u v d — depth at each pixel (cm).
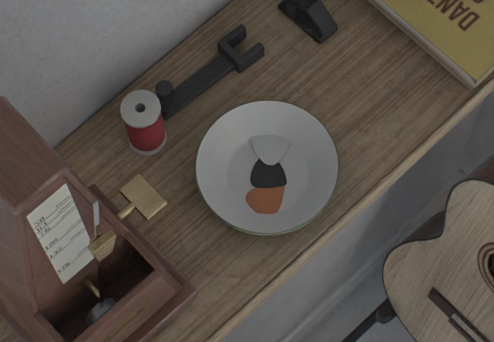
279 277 87.3
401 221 207.0
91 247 72.1
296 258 87.9
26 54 79.8
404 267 184.7
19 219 67.3
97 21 83.7
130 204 84.2
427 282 182.0
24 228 68.6
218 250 88.2
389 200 189.0
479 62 90.9
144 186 84.8
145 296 80.6
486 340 177.5
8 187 66.4
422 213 210.4
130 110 87.2
